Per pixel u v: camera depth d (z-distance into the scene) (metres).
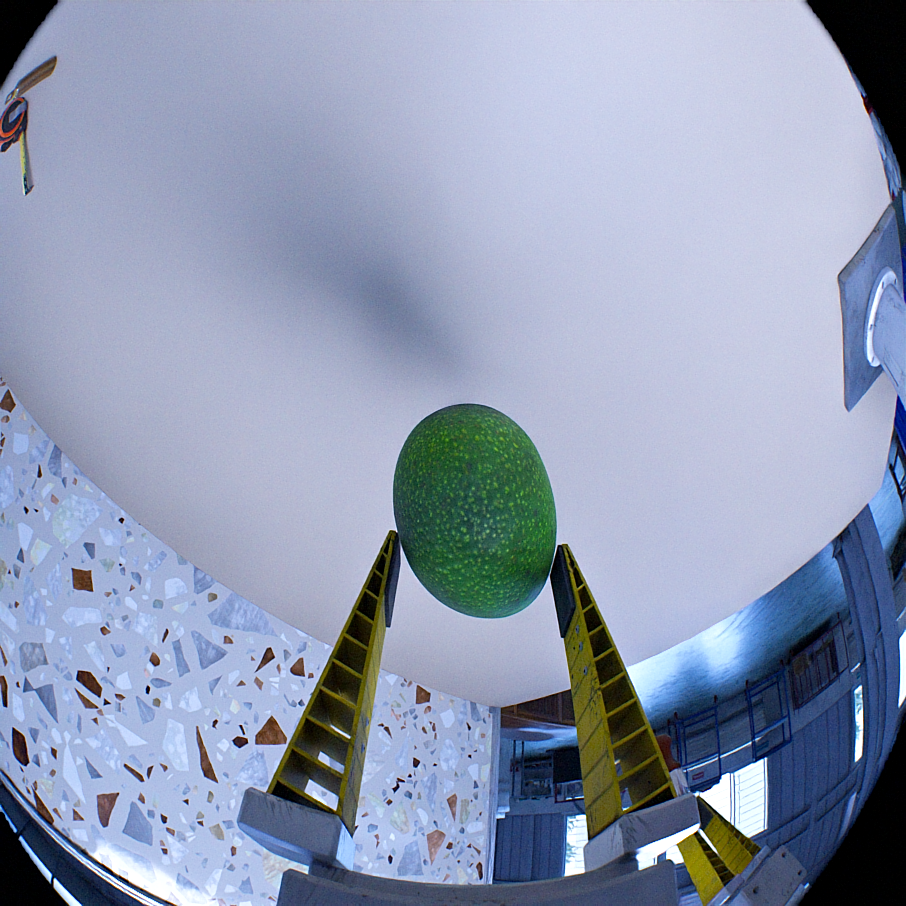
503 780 5.030
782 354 0.262
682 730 6.011
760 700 4.749
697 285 0.249
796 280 0.211
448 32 0.169
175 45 0.151
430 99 0.200
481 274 0.278
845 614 3.308
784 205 0.176
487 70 0.184
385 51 0.179
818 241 0.176
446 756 0.888
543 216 0.243
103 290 0.292
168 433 0.428
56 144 0.164
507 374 0.332
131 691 0.462
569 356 0.313
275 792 0.075
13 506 0.371
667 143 0.187
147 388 0.380
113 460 0.490
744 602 0.600
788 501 0.393
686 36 0.128
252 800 0.067
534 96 0.190
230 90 0.188
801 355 0.254
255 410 0.387
